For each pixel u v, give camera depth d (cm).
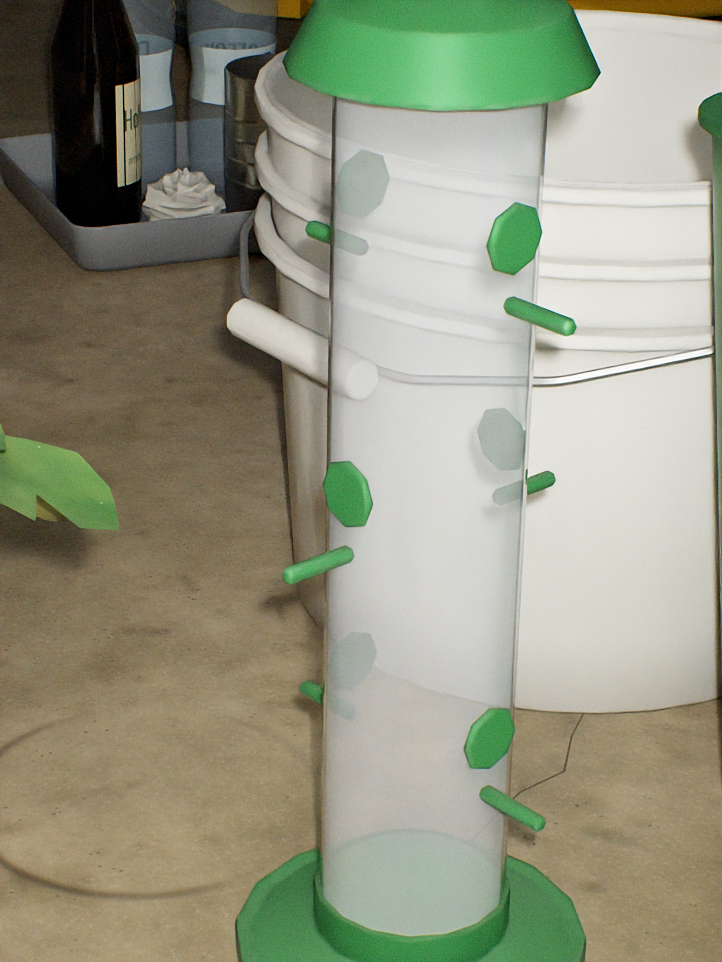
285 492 125.5
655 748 102.4
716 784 99.9
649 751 102.2
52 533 120.4
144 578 116.1
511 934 86.5
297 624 112.1
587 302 95.3
